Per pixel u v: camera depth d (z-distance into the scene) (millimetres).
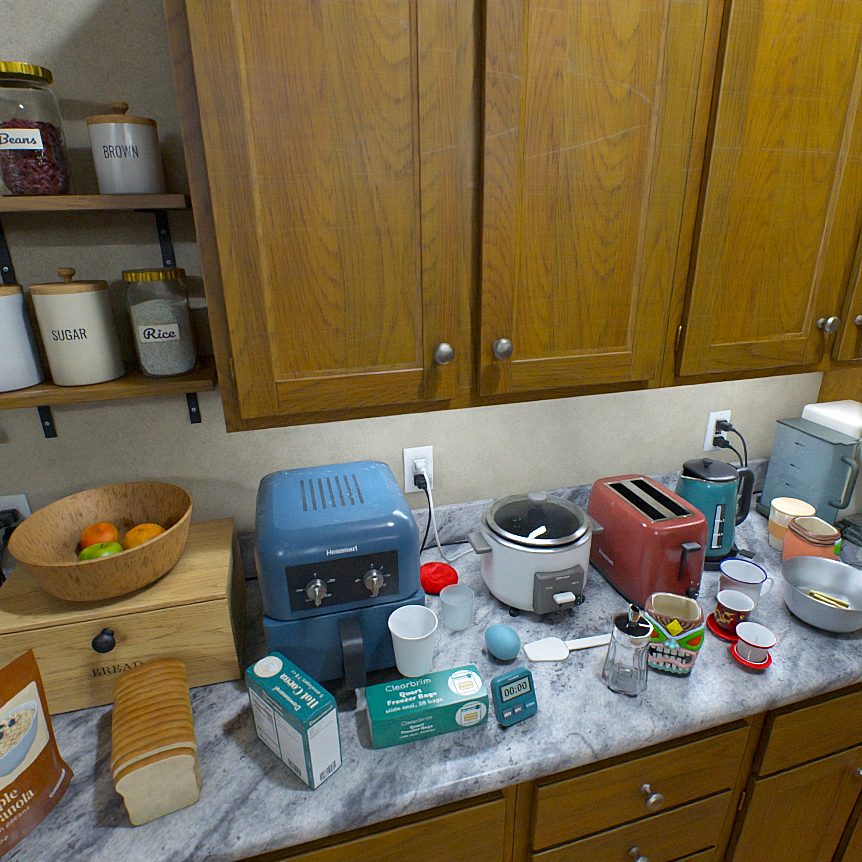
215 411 1147
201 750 850
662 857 1022
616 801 917
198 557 1011
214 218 737
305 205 767
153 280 883
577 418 1389
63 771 787
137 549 849
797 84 897
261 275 777
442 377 902
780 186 954
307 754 758
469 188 832
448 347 854
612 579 1208
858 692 1010
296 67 708
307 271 797
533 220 859
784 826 1125
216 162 715
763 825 1086
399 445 1285
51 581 835
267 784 797
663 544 1082
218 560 1001
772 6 842
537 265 886
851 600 1117
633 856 975
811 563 1162
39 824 741
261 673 821
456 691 877
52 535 971
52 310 856
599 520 1239
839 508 1297
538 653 1027
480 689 879
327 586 878
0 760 687
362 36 715
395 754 841
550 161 835
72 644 875
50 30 869
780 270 1014
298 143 738
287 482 1025
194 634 927
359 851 791
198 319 1078
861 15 885
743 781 1045
